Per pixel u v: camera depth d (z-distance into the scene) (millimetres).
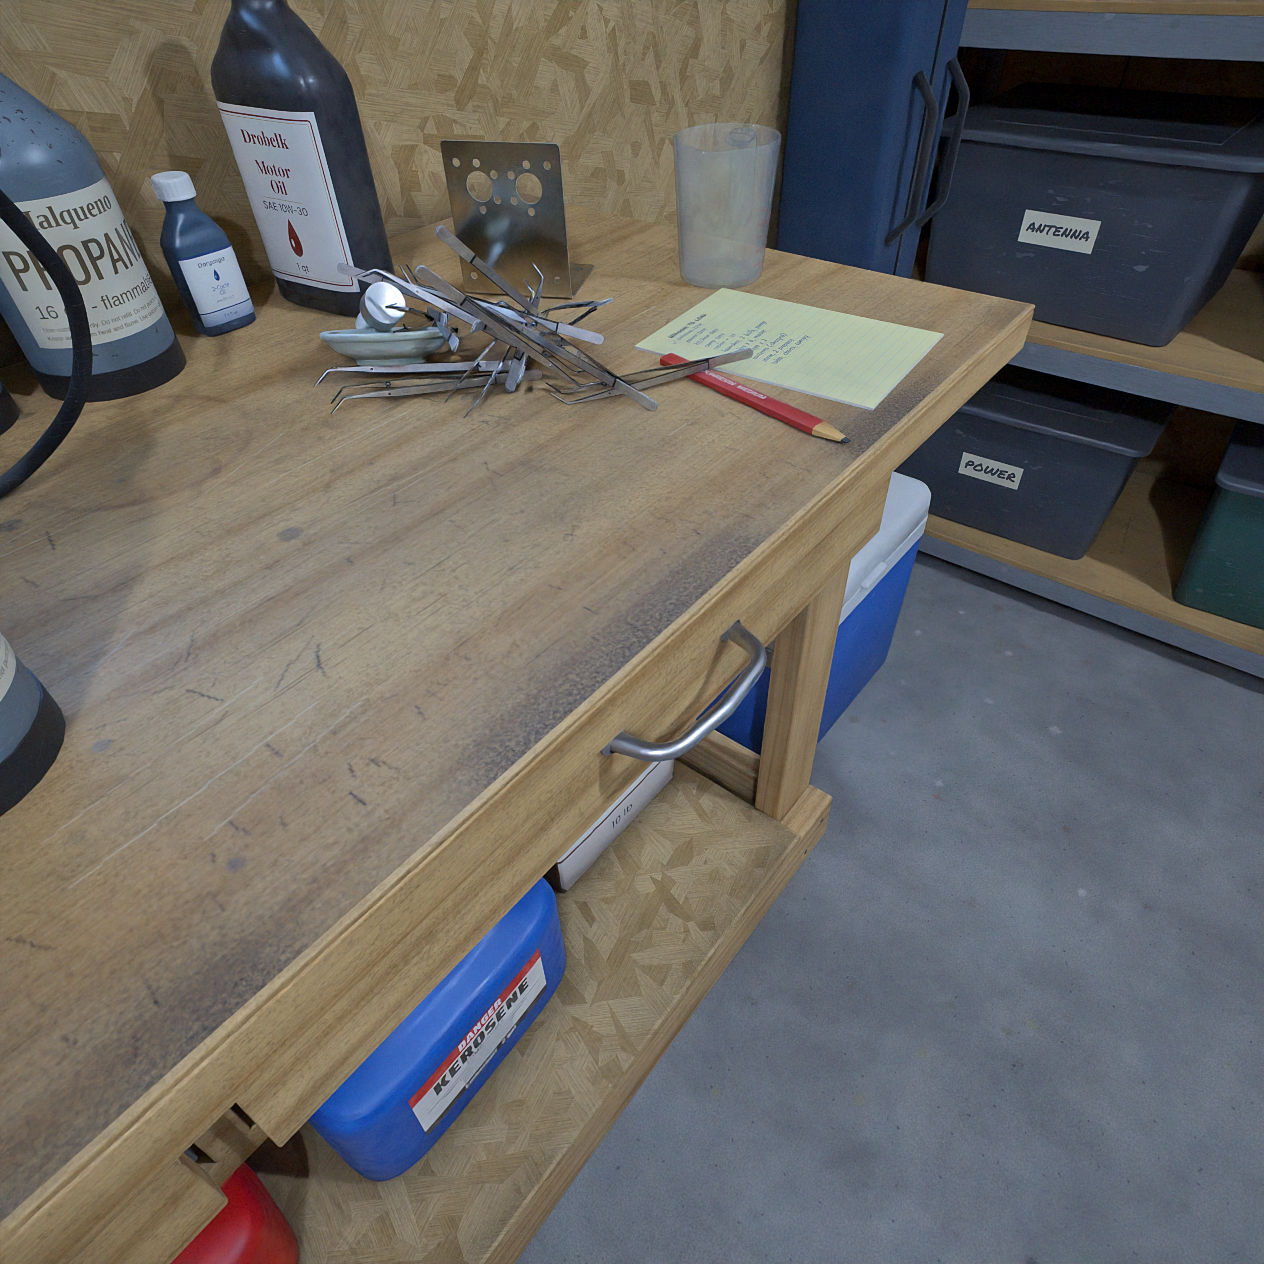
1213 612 1579
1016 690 1592
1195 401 1364
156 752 370
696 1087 1096
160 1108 270
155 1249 365
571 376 630
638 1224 992
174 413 602
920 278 1674
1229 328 1450
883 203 1293
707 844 1108
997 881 1301
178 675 405
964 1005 1164
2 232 540
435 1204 824
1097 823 1373
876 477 564
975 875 1309
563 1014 951
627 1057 915
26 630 432
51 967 299
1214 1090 1084
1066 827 1369
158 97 673
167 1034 280
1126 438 1527
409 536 484
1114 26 1185
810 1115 1069
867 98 1211
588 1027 939
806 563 645
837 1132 1055
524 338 586
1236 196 1232
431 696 389
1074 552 1700
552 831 494
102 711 389
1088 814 1386
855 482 535
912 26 1145
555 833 498
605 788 527
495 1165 846
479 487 520
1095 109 1443
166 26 659
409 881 325
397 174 855
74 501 520
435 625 426
